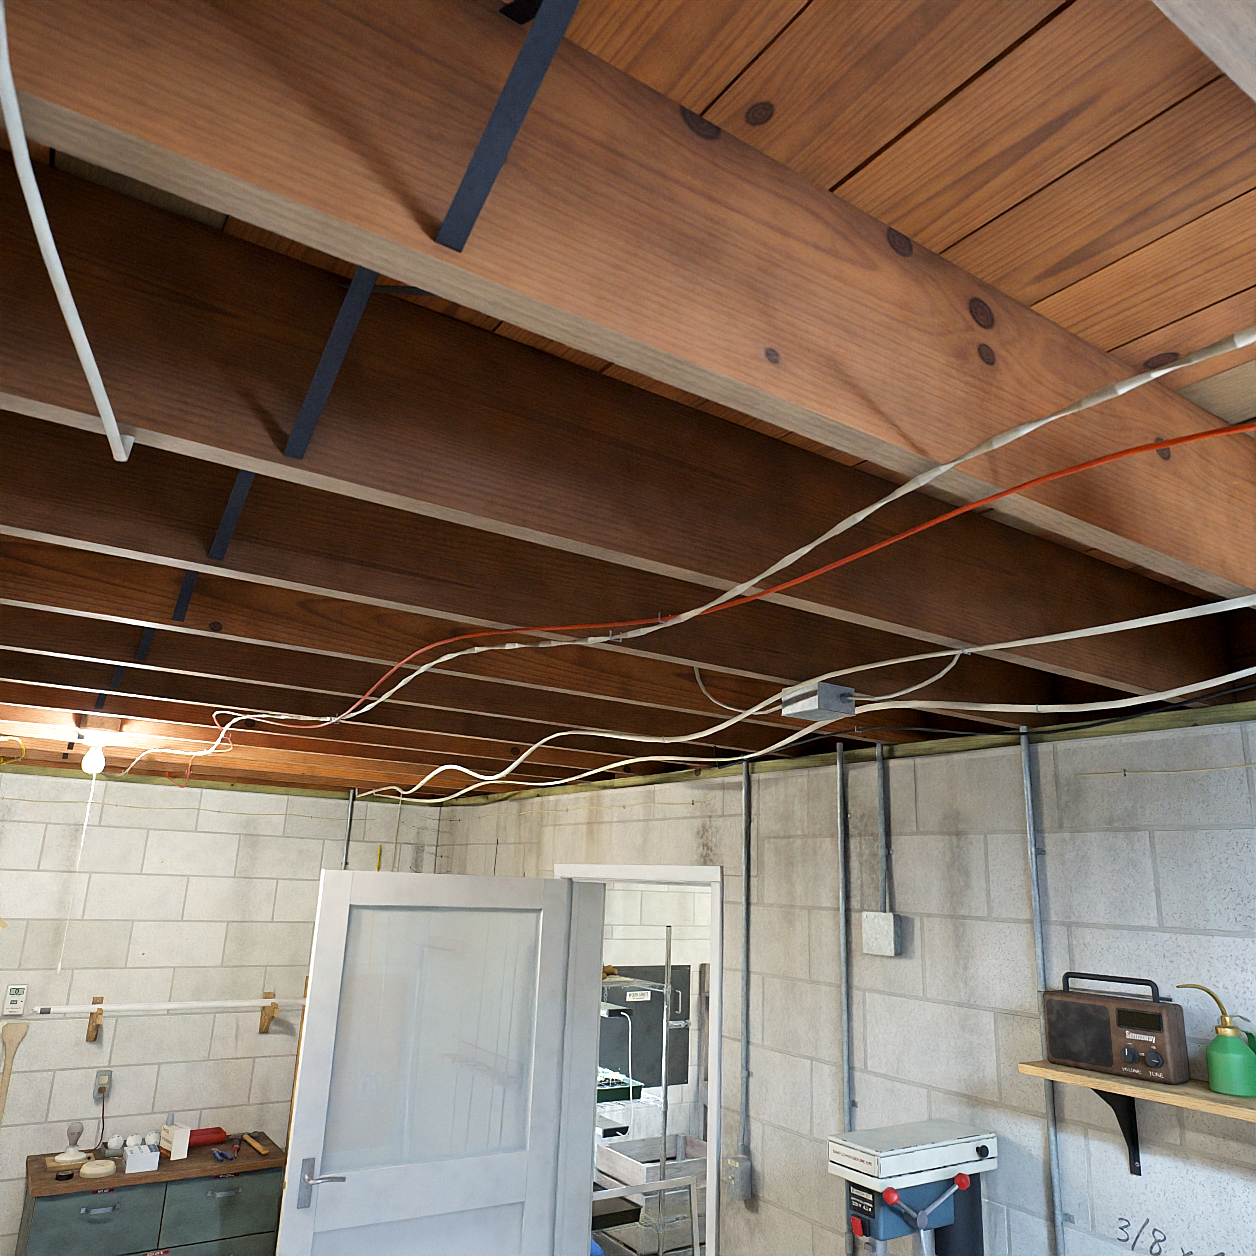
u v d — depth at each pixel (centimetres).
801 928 275.9
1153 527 109.7
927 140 81.3
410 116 63.4
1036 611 164.7
